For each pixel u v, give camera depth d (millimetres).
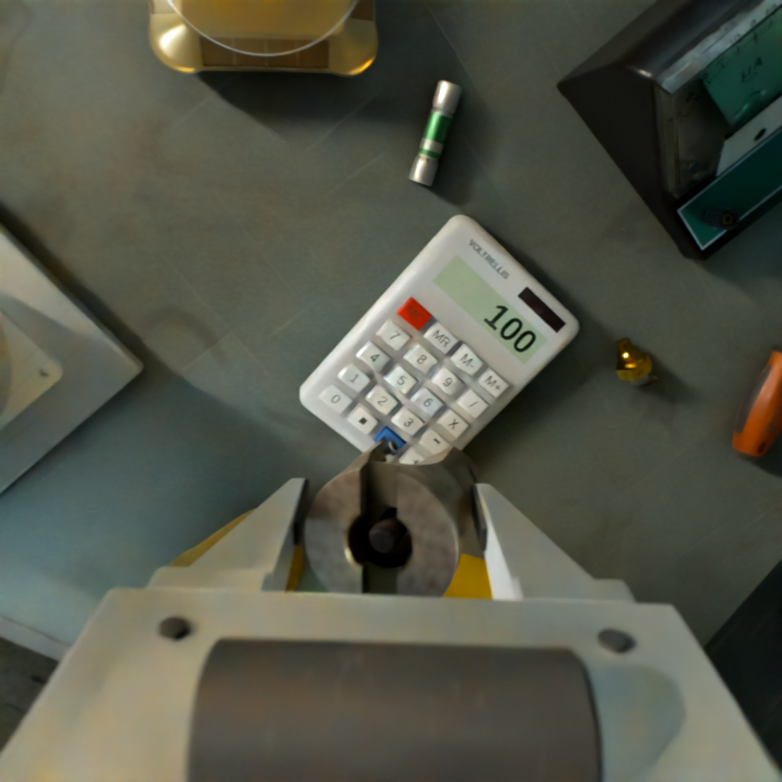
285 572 211
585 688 116
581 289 449
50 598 473
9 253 391
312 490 470
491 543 217
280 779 109
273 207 412
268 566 187
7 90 379
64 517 456
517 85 407
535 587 174
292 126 400
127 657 139
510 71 404
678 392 479
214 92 390
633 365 451
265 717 111
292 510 225
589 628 152
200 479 459
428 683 116
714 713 129
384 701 113
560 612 157
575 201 431
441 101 393
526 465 483
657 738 123
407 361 434
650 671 139
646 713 129
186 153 398
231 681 115
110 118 388
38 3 368
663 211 422
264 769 109
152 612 153
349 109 401
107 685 131
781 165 419
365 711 112
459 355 433
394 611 155
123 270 414
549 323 432
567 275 445
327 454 464
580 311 453
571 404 472
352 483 233
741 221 426
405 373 434
